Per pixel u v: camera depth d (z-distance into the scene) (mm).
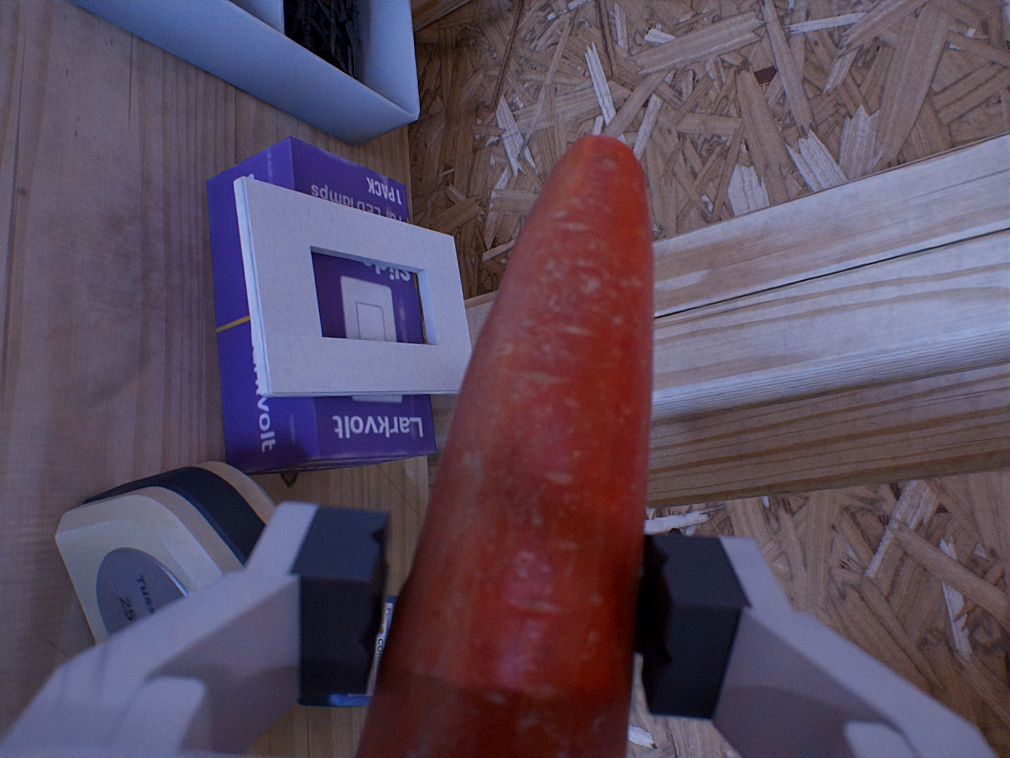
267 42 303
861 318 300
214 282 300
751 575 91
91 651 68
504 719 80
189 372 285
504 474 89
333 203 285
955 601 259
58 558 232
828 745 77
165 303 282
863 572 276
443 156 550
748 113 423
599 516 89
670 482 427
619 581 90
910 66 379
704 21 447
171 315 283
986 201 282
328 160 298
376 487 359
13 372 232
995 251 278
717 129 432
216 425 290
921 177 296
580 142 110
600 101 480
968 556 259
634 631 94
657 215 445
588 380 93
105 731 60
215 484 217
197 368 288
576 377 93
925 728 69
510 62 528
